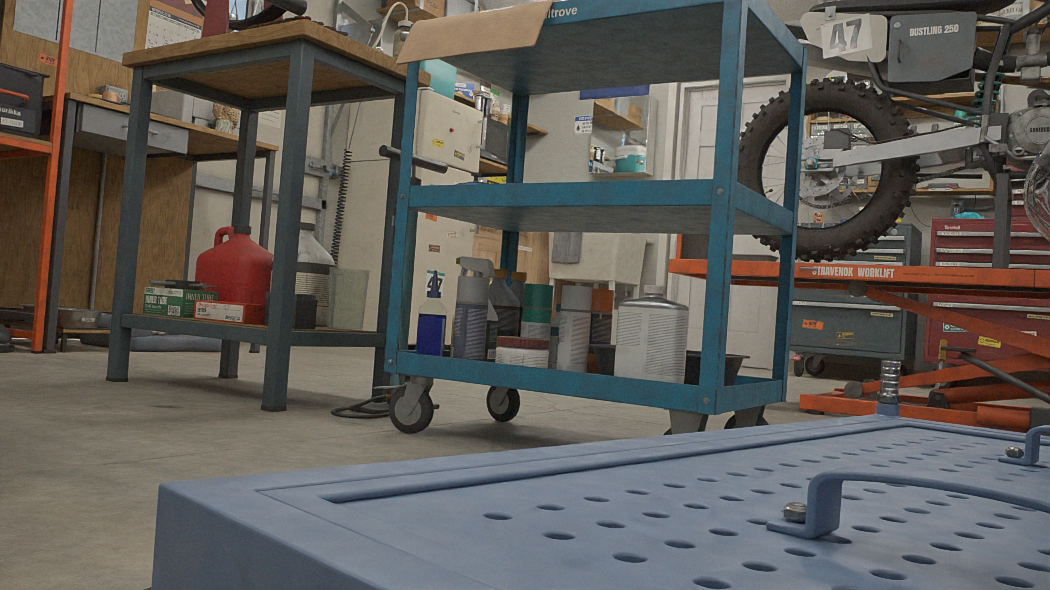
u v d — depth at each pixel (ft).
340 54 6.720
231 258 7.627
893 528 1.318
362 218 16.393
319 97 7.978
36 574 2.461
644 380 4.720
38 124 9.616
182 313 7.236
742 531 1.235
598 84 6.438
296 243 6.406
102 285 12.064
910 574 1.064
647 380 4.711
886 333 15.688
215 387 7.589
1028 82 9.086
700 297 19.686
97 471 3.874
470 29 5.368
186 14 12.974
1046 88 9.406
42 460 4.009
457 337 5.570
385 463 1.469
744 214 4.833
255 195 14.746
